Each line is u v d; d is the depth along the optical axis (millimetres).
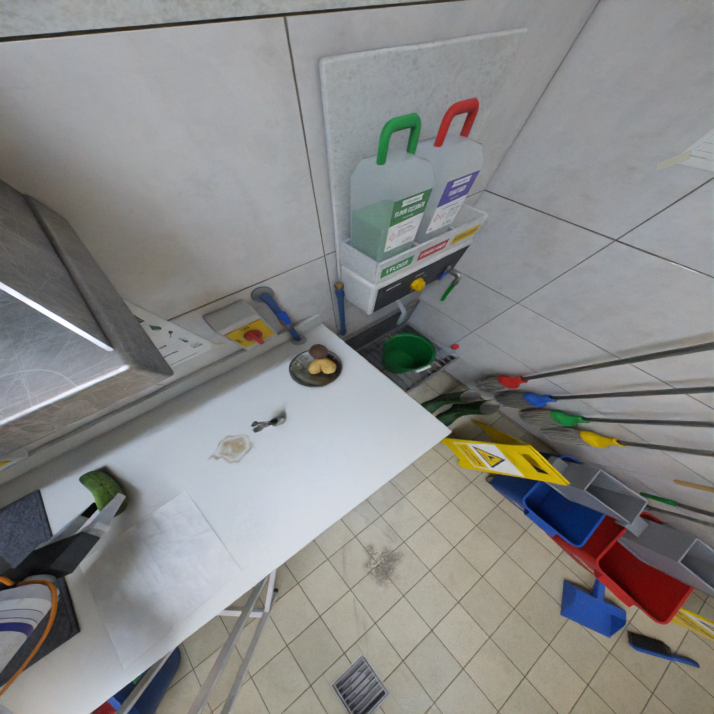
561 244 554
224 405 592
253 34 180
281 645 951
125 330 126
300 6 180
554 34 321
